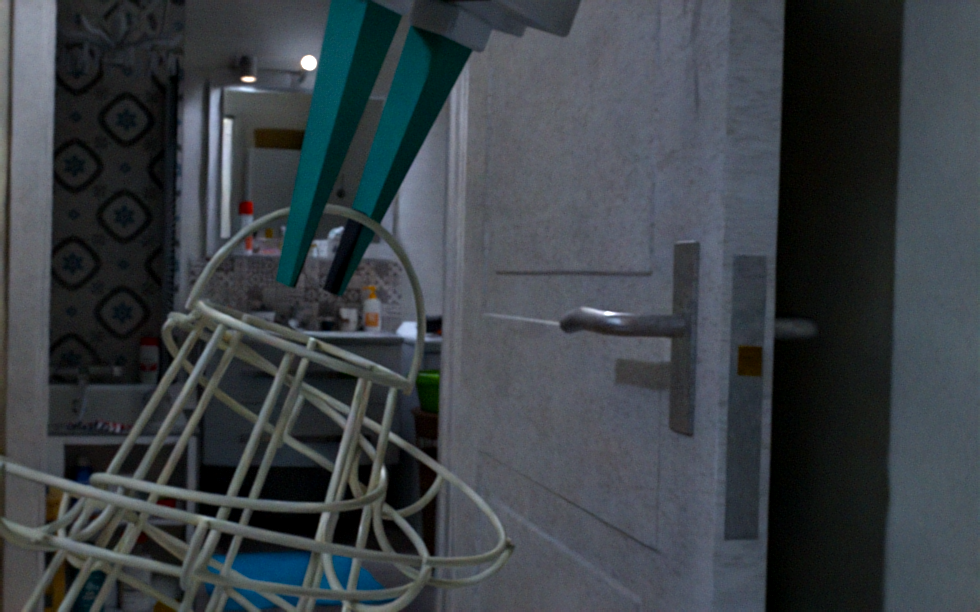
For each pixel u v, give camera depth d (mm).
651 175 1100
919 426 1020
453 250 3125
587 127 1264
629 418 1127
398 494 6093
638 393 1107
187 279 6039
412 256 6283
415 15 518
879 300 1077
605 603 1183
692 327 986
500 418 1557
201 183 6042
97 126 5920
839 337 1135
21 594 2879
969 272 965
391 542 5703
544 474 1373
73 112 5894
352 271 525
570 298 1323
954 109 986
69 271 5909
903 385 1042
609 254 1193
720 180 952
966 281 968
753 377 954
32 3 2850
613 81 1192
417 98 515
